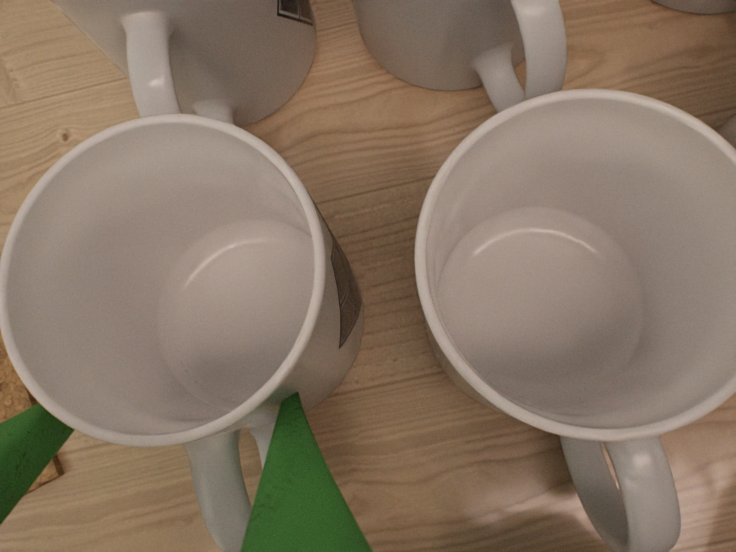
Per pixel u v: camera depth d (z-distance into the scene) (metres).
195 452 0.155
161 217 0.206
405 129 0.255
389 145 0.254
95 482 0.238
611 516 0.186
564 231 0.231
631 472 0.145
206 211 0.219
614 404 0.171
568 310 0.227
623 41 0.254
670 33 0.253
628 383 0.192
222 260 0.243
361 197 0.251
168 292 0.237
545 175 0.195
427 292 0.144
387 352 0.238
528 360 0.224
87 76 0.274
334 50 0.265
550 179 0.199
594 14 0.257
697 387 0.145
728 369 0.140
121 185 0.179
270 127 0.261
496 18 0.208
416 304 0.240
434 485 0.227
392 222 0.248
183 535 0.231
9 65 0.279
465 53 0.226
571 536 0.219
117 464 0.239
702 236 0.166
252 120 0.257
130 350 0.205
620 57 0.253
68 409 0.148
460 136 0.252
